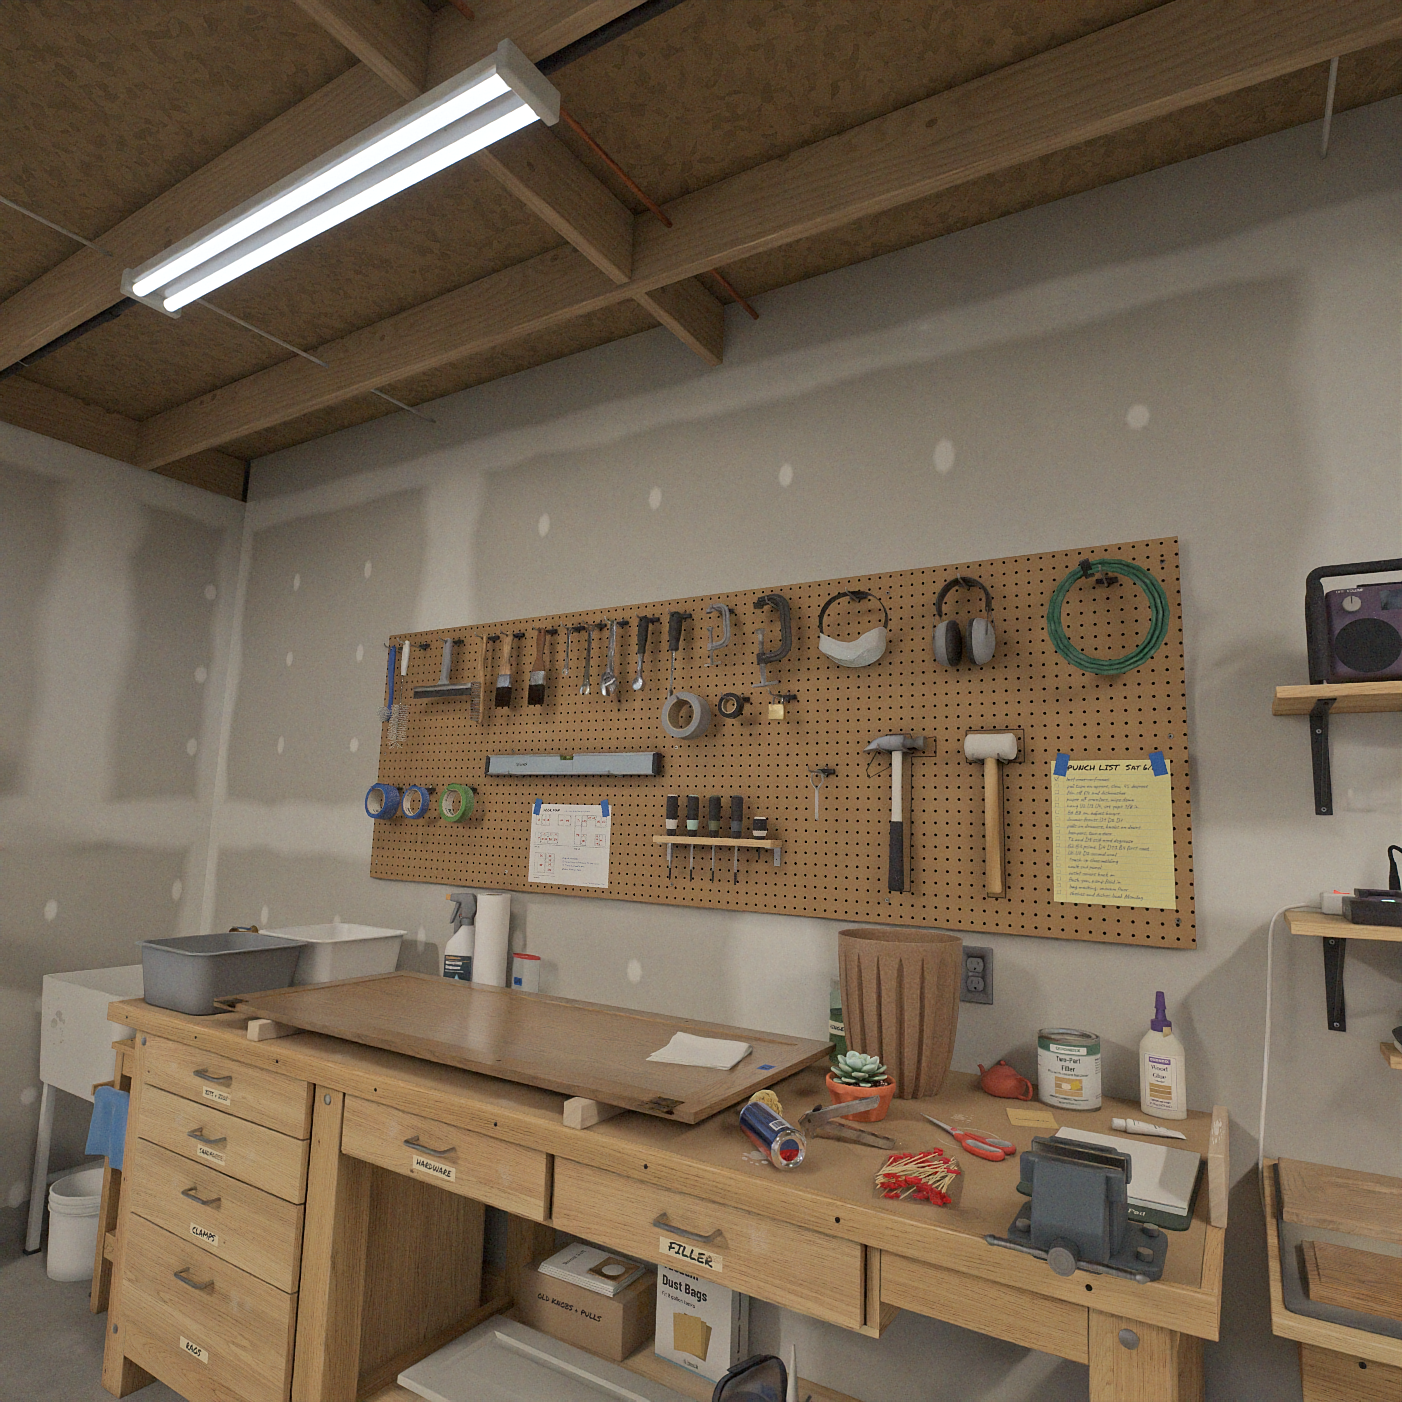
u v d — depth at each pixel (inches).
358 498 124.04
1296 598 63.58
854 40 61.91
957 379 79.65
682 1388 71.99
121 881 121.10
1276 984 61.04
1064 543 72.76
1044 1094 63.00
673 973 86.61
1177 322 70.44
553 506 103.89
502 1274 90.81
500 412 111.03
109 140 73.05
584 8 52.34
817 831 79.68
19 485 112.76
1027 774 70.84
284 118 69.46
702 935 85.50
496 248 86.26
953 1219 43.81
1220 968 62.92
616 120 69.86
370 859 112.20
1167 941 64.06
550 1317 79.46
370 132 61.45
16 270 91.41
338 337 103.31
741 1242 49.28
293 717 124.98
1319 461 63.97
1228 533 66.49
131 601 123.97
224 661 135.20
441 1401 67.53
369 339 99.97
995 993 70.72
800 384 88.30
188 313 98.94
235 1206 73.03
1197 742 65.69
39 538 114.48
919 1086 63.13
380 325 99.23
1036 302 76.74
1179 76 56.90
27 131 72.14
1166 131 68.89
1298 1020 60.08
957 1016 65.81
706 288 91.81
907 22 60.33
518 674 101.74
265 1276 69.88
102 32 62.60
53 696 115.06
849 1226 45.02
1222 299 68.91
